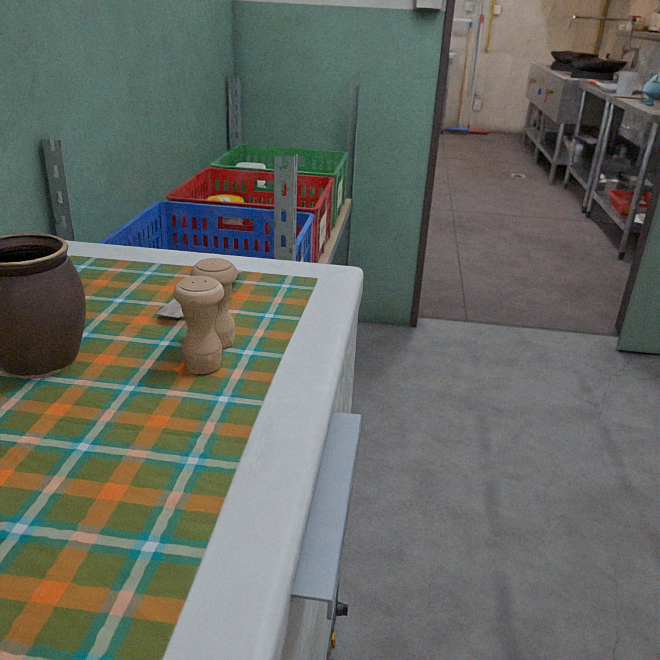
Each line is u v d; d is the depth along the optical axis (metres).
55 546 0.508
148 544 0.514
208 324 0.729
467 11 7.052
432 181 2.507
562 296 3.193
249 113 2.490
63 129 1.280
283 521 0.546
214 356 0.743
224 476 0.592
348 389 1.054
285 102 2.454
